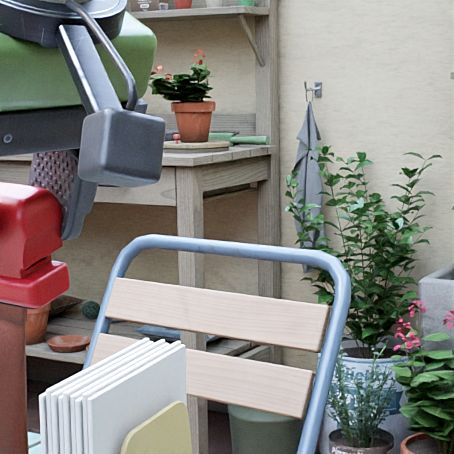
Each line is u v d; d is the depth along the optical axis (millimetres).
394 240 2692
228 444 3059
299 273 3135
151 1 3098
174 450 779
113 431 710
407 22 2857
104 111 362
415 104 2877
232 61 3153
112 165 360
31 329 3107
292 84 3061
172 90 2773
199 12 2940
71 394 692
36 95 428
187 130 2828
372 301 2777
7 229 472
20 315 728
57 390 702
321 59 3002
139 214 3408
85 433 688
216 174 2814
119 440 718
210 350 3025
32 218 471
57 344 3107
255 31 3020
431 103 2853
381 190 2964
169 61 3268
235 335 1371
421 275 2937
